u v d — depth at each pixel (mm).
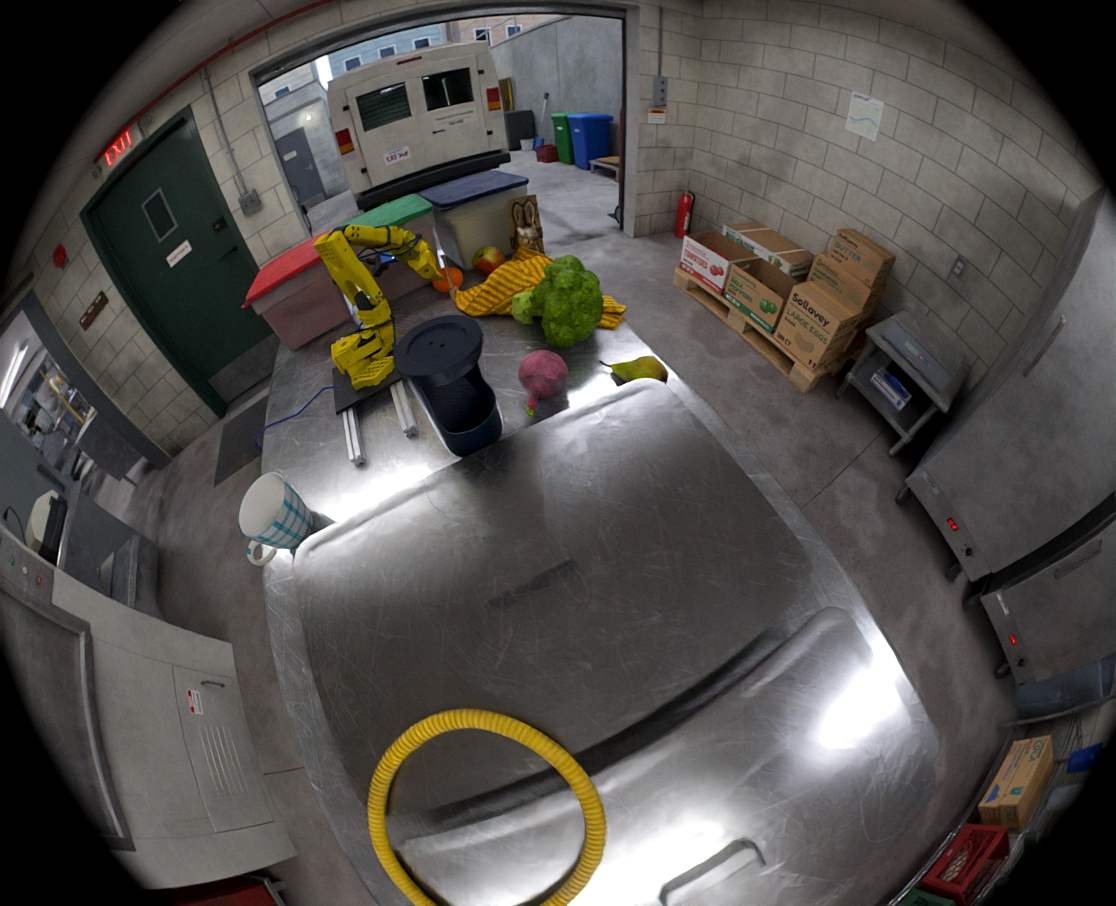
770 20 801
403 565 337
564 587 323
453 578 330
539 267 663
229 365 1744
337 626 300
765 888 140
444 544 349
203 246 1094
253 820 518
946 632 946
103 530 791
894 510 1302
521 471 391
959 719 697
